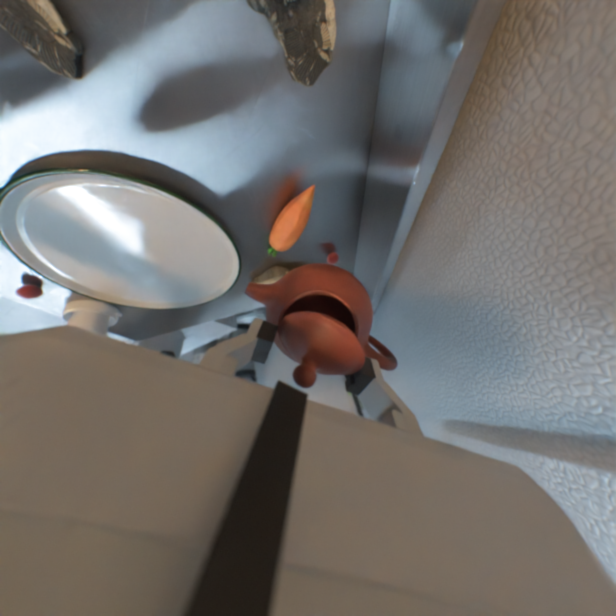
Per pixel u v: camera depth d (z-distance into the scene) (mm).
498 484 73
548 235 125
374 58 182
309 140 225
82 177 199
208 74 168
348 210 318
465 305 205
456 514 60
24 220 222
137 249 285
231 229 300
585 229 108
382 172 233
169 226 266
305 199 248
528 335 152
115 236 261
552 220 121
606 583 59
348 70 184
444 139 159
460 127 161
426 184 191
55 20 125
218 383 66
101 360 58
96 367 56
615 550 134
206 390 62
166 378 61
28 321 545
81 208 224
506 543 59
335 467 58
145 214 246
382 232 273
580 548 65
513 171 134
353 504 53
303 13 145
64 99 162
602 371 117
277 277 391
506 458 206
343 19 159
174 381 61
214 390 63
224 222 288
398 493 59
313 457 58
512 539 60
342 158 249
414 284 288
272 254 336
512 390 178
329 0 141
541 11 103
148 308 388
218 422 57
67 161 195
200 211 247
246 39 157
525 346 157
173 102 177
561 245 120
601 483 132
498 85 129
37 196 206
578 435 138
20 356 52
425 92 147
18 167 191
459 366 240
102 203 225
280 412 63
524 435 179
